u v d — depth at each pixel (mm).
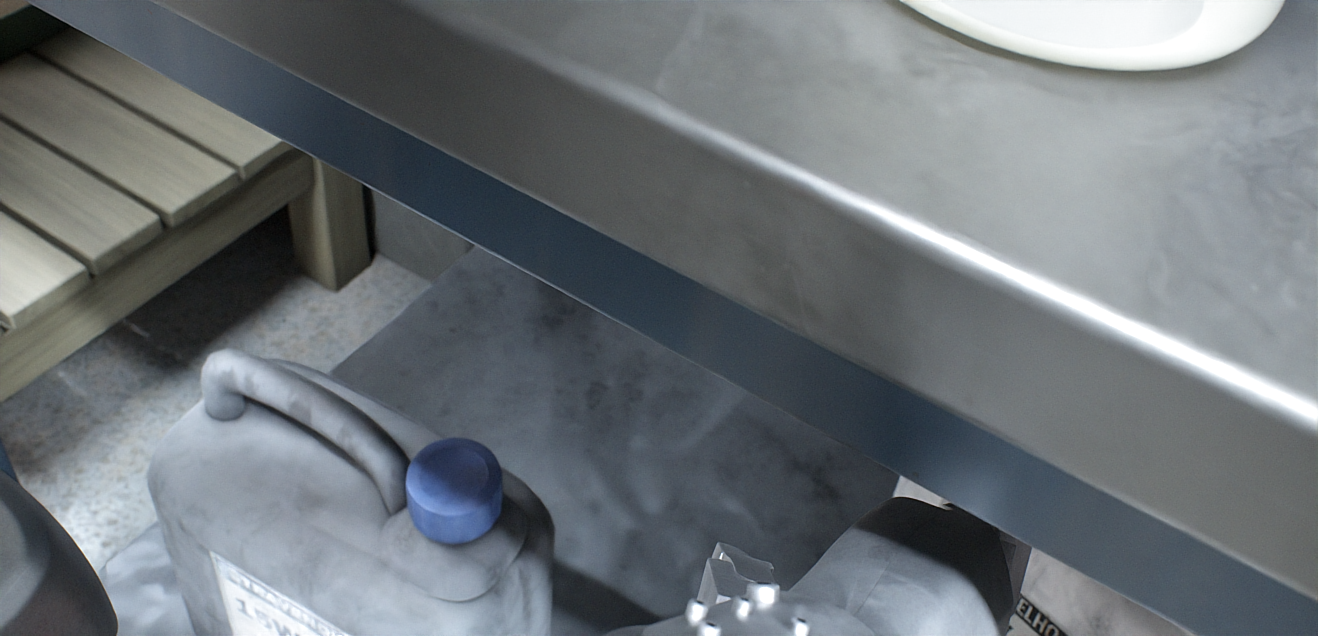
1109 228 169
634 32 194
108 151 1179
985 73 197
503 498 690
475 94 199
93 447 1215
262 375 682
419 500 636
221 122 1232
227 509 687
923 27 206
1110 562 211
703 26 198
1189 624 209
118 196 1132
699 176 181
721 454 1006
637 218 194
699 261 191
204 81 289
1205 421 155
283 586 681
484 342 1071
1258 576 195
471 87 199
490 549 664
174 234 1149
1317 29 221
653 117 181
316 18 212
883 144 178
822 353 223
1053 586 726
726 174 178
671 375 1066
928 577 240
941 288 167
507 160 204
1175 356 153
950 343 171
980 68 198
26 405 1245
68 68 1275
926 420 218
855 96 187
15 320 1014
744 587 284
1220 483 159
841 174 172
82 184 1139
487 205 255
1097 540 210
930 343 174
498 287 1126
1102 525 208
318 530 680
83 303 1083
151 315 1357
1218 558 198
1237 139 190
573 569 907
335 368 1030
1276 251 169
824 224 173
